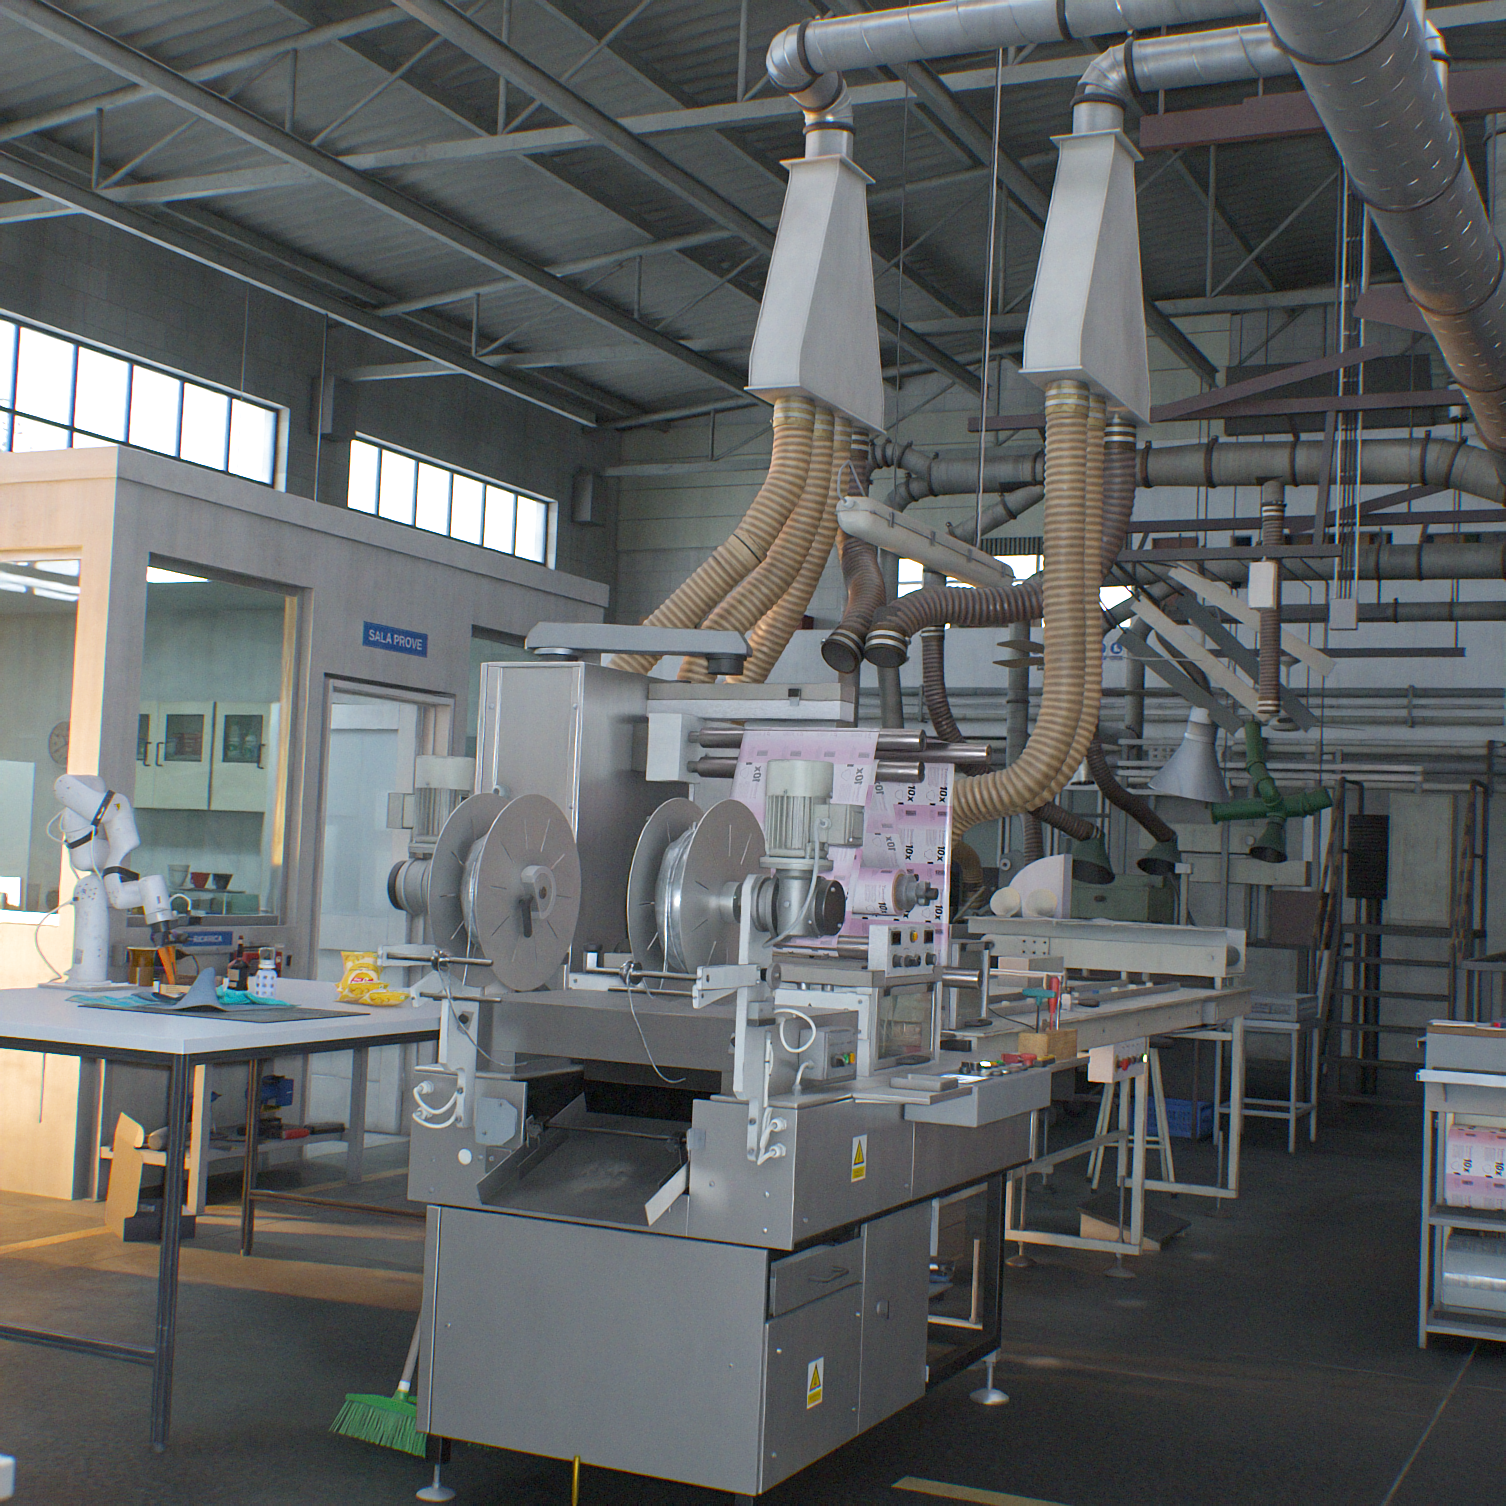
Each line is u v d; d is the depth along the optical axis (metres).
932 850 5.398
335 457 16.238
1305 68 4.342
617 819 5.123
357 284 15.598
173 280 14.526
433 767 4.261
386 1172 8.496
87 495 7.750
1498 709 14.611
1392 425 16.248
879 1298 4.454
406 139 13.135
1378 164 4.834
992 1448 4.792
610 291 16.320
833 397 5.899
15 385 13.340
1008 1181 7.123
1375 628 15.021
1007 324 13.618
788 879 3.818
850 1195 4.174
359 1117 8.195
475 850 4.106
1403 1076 14.992
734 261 15.837
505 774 5.050
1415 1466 4.789
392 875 4.242
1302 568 11.475
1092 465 5.595
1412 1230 8.150
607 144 10.118
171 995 5.758
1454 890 12.697
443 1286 4.238
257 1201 7.672
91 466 7.725
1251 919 12.768
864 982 4.502
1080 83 5.724
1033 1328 6.088
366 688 9.108
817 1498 4.354
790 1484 4.445
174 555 7.986
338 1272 6.458
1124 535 5.903
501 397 18.409
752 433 19.774
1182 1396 5.354
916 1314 4.660
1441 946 15.517
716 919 3.913
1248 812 12.571
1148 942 8.203
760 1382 3.918
